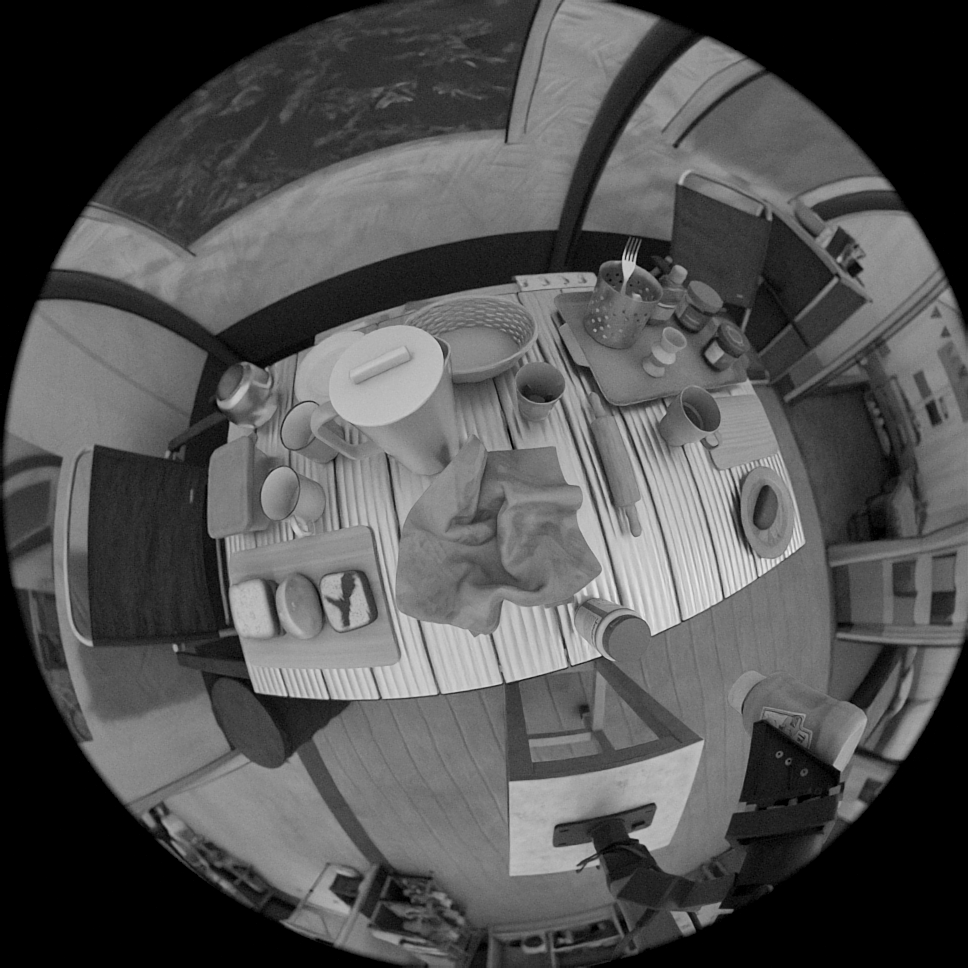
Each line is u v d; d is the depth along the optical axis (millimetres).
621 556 412
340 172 471
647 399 451
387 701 945
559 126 442
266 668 359
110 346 316
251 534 421
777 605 992
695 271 690
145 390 531
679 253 635
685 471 444
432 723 924
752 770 82
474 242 999
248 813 589
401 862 620
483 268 1170
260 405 427
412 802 791
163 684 362
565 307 527
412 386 253
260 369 424
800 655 895
